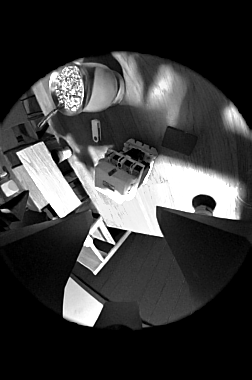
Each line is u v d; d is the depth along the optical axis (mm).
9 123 588
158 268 926
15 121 610
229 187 207
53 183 739
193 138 189
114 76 173
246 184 186
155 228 386
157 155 254
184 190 263
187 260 60
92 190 467
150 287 820
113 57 184
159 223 95
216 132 176
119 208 434
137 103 217
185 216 61
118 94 206
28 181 983
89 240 909
